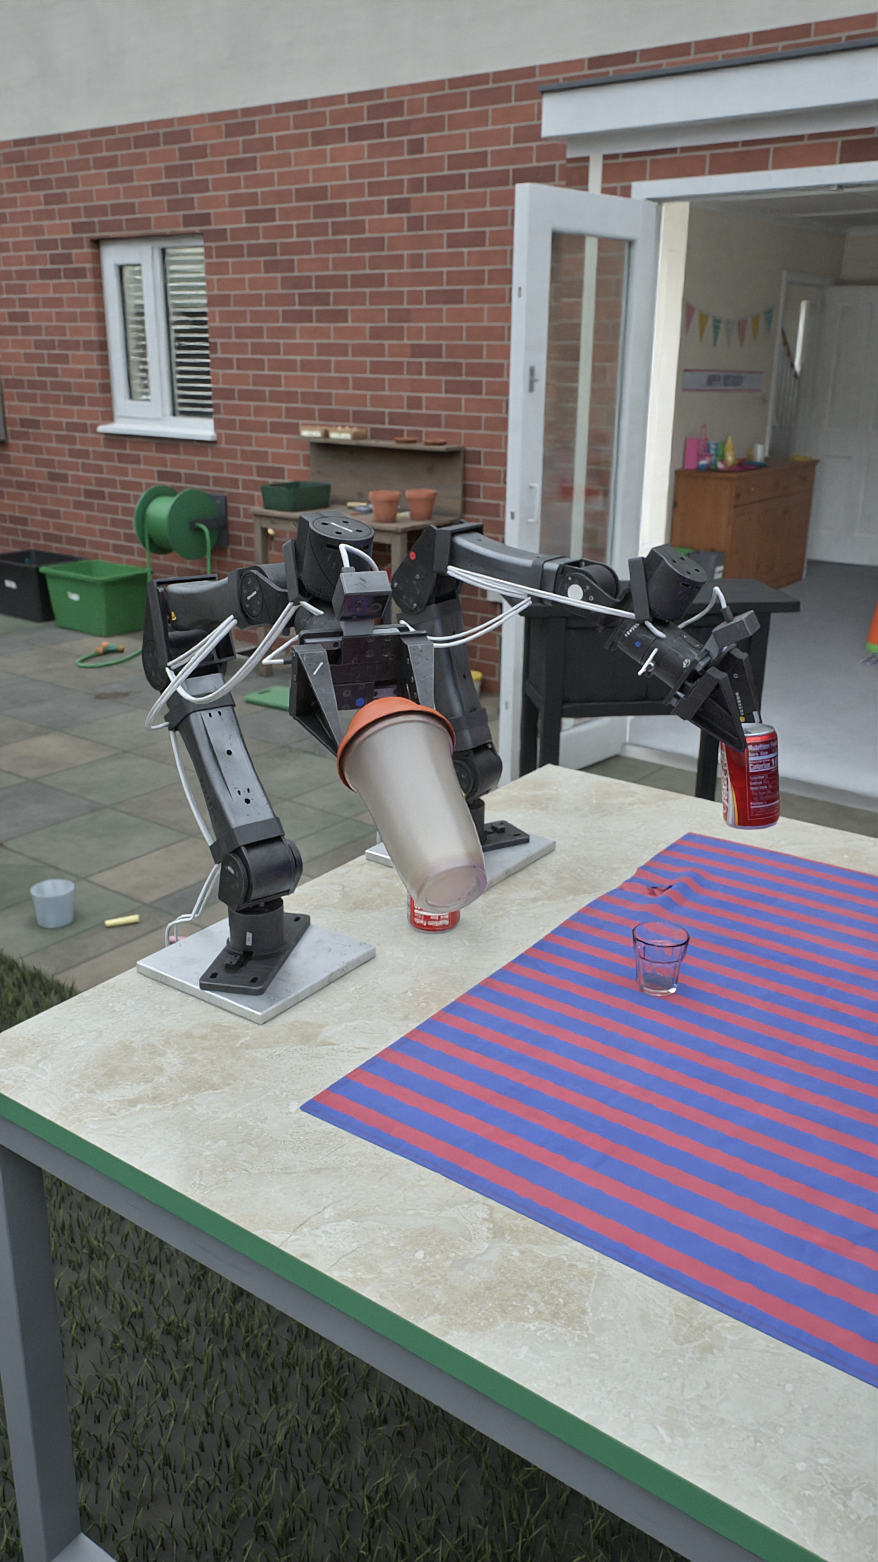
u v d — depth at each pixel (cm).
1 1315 133.8
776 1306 93.3
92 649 663.1
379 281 563.2
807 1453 81.2
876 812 439.7
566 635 349.1
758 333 832.2
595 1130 113.7
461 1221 101.9
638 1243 99.5
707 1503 78.7
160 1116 115.3
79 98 648.9
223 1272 106.3
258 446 636.3
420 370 562.2
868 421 911.9
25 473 762.3
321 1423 185.2
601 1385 86.1
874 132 385.0
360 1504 176.1
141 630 708.5
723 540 768.8
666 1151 110.9
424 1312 92.4
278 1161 109.1
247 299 614.6
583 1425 83.5
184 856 395.8
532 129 498.5
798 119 397.4
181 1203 105.5
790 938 151.2
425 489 573.1
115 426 699.2
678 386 759.4
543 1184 106.3
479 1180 106.8
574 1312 92.5
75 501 739.8
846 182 393.5
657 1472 80.6
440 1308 92.8
